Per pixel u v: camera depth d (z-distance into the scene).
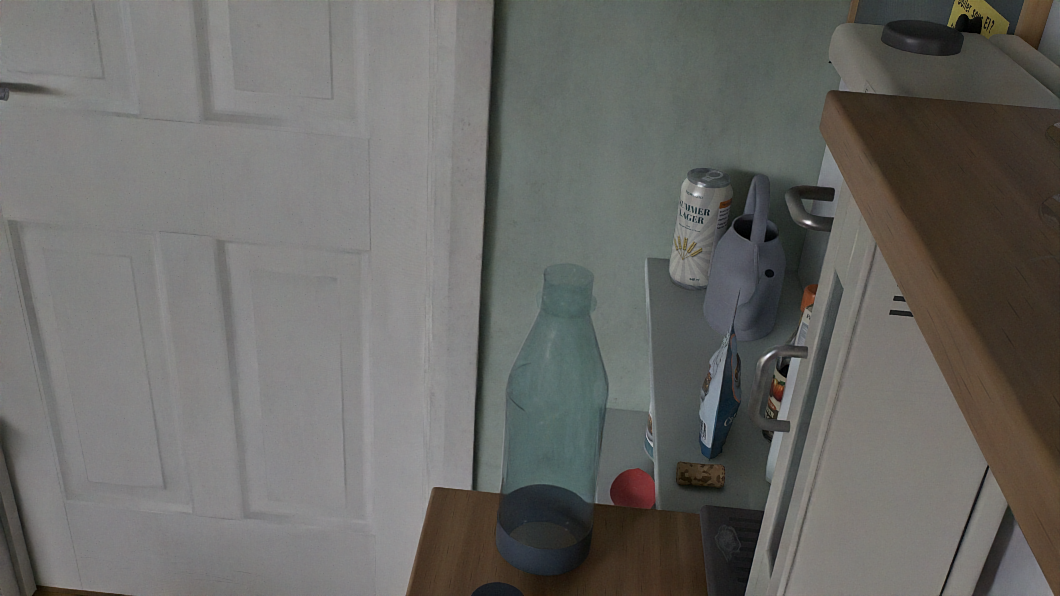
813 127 1.285
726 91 1.271
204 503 1.795
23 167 1.495
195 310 1.594
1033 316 0.298
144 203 1.508
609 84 1.279
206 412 1.693
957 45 0.609
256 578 1.876
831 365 0.592
